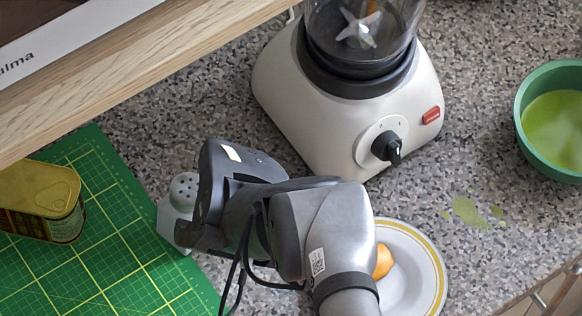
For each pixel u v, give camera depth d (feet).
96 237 4.377
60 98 2.843
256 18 3.010
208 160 3.669
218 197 3.566
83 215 4.330
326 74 4.132
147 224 4.409
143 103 4.639
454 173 4.572
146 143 4.564
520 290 4.378
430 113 4.372
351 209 2.888
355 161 4.313
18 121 2.811
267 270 4.364
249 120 4.628
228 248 3.541
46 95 2.845
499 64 4.792
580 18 4.907
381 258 4.306
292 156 4.570
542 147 4.538
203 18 2.959
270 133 4.608
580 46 4.848
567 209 4.528
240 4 2.982
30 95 2.843
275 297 4.321
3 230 4.335
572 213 4.522
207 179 3.628
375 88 4.148
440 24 4.861
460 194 4.534
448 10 4.893
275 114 4.499
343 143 4.269
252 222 3.293
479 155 4.610
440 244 4.441
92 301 4.270
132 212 4.427
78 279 4.303
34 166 4.198
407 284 4.344
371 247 2.862
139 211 4.430
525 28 4.873
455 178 4.563
